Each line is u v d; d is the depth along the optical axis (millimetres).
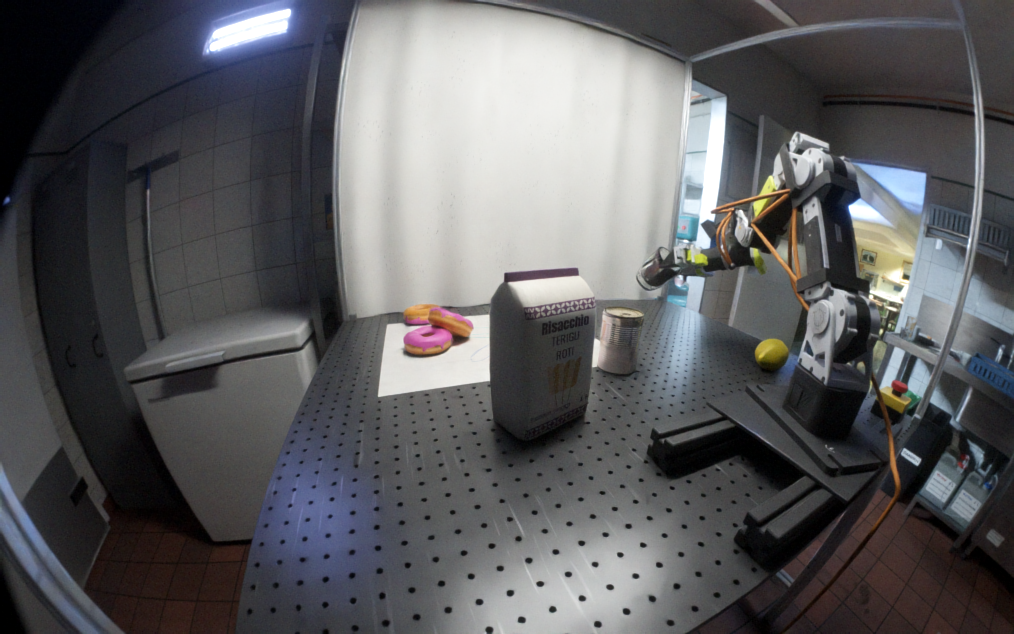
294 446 356
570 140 899
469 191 851
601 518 320
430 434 417
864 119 1475
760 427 402
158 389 590
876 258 7257
